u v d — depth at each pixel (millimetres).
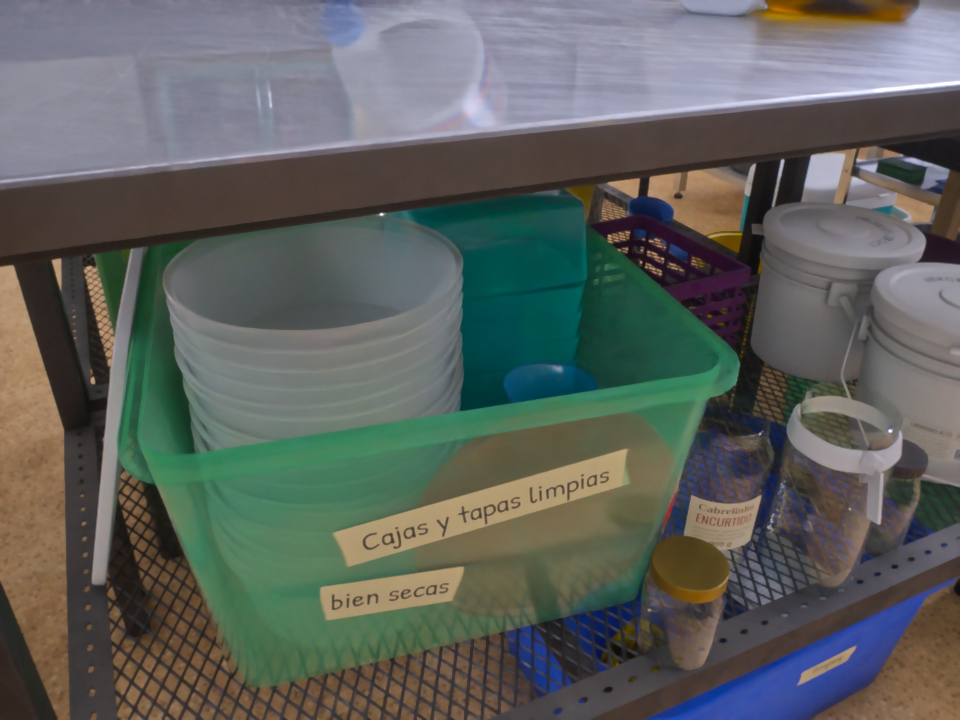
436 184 354
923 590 835
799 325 1104
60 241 298
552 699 675
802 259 1061
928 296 918
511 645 1163
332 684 1133
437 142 345
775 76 474
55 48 514
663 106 397
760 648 734
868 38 623
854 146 526
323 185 332
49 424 1671
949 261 1513
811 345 1108
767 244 1129
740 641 732
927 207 2999
